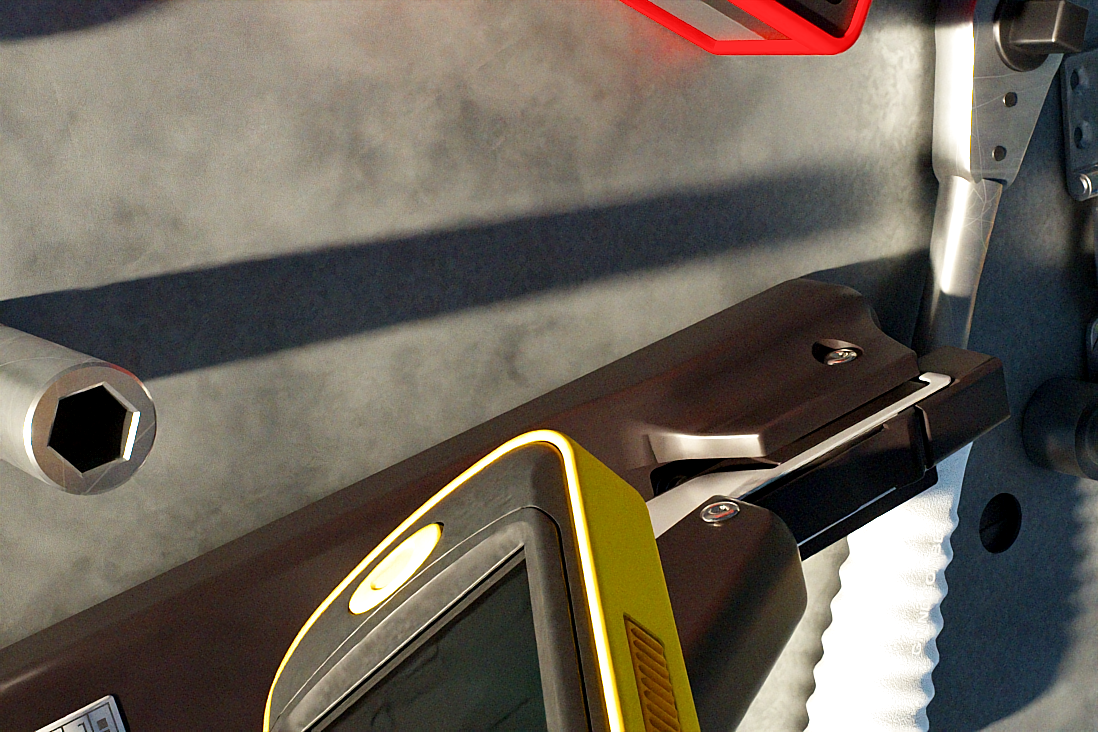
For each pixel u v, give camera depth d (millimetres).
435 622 230
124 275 388
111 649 377
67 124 376
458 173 433
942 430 457
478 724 208
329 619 246
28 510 383
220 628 390
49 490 385
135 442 311
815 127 498
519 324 450
